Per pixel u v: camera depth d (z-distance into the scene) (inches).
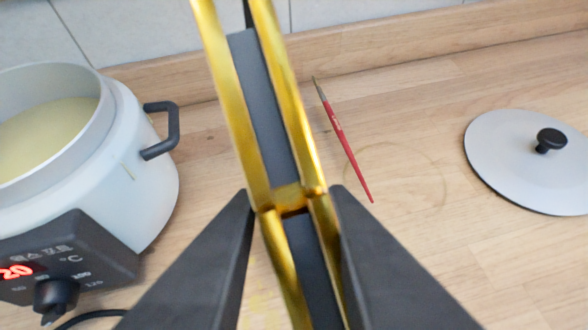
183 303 2.25
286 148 3.17
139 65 13.96
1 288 8.39
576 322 9.30
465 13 15.92
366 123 14.87
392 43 16.33
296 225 3.21
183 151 14.34
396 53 16.93
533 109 14.94
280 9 14.15
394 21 15.31
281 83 2.96
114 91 9.96
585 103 15.04
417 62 17.63
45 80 10.61
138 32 13.37
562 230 11.12
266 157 3.15
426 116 14.97
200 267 2.63
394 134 14.36
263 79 3.12
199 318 2.12
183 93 15.58
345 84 16.72
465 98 15.62
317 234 3.11
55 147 9.81
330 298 3.28
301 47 15.17
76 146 7.84
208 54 2.88
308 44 15.14
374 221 3.20
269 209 3.21
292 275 3.05
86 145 8.12
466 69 17.05
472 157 12.94
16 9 11.51
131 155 9.08
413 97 15.84
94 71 9.55
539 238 10.99
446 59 17.69
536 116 14.11
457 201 12.07
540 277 10.17
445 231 11.34
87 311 10.21
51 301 8.37
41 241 7.34
